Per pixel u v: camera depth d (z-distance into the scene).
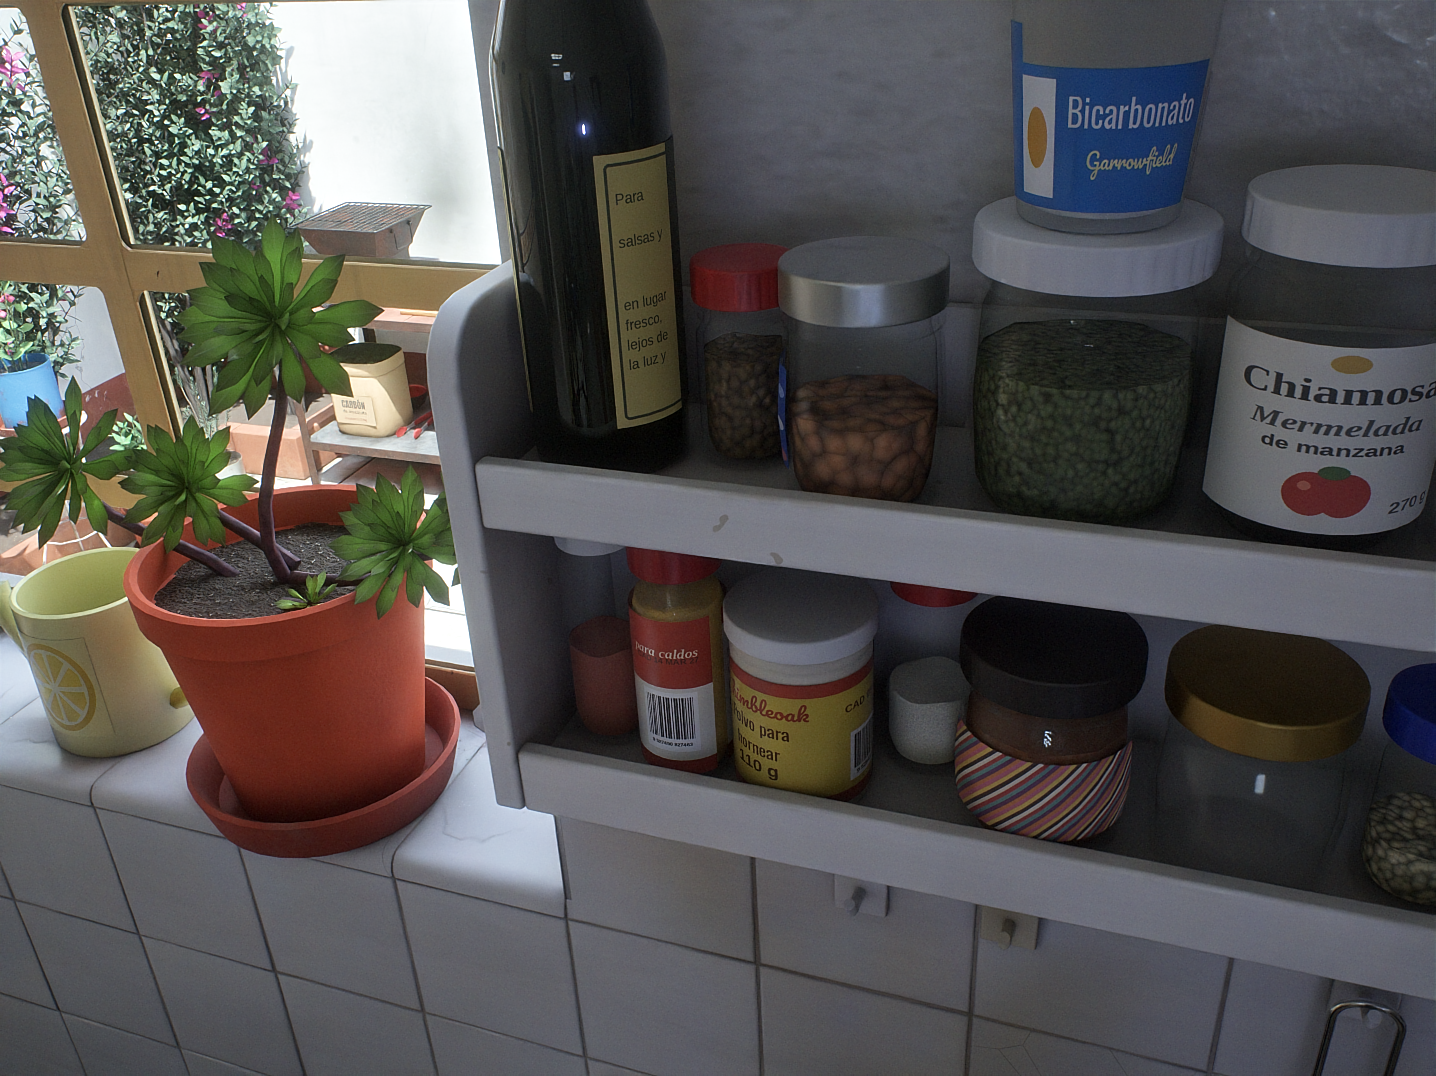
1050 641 0.444
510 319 0.464
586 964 0.712
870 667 0.474
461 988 0.763
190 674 0.681
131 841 0.811
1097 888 0.442
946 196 0.457
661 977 0.695
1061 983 0.599
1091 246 0.358
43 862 0.858
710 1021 0.698
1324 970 0.425
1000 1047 0.632
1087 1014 0.602
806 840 0.478
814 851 0.479
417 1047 0.807
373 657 0.695
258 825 0.711
